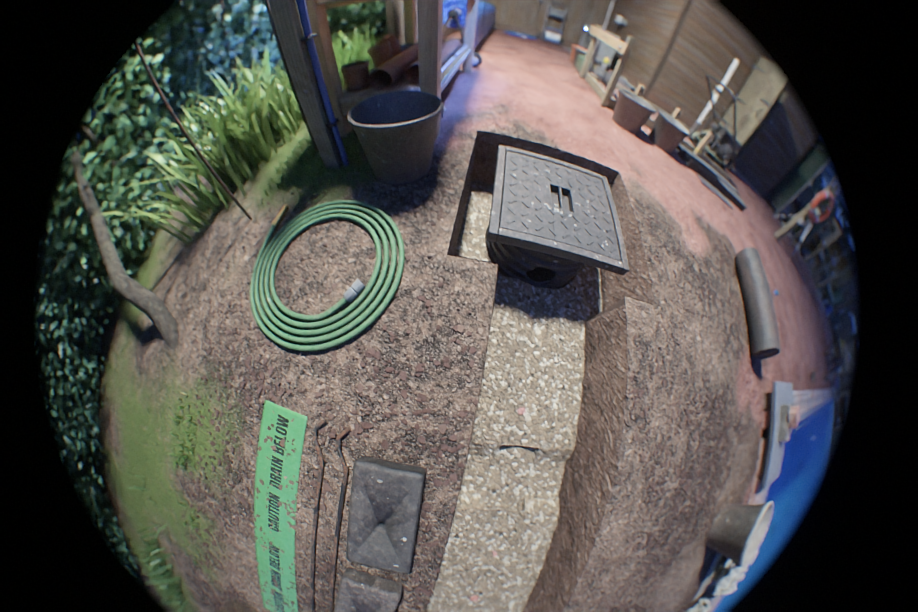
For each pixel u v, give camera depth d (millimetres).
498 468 781
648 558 359
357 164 850
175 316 607
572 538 521
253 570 320
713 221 916
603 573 367
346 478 484
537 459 786
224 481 438
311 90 492
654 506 442
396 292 661
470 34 978
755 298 599
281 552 377
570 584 385
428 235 729
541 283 1035
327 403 554
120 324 560
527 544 618
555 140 970
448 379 591
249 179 852
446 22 998
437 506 481
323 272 680
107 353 486
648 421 548
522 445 793
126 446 352
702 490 426
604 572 369
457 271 691
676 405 560
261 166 882
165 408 481
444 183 814
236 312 627
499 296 965
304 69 414
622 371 624
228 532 365
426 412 561
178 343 573
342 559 401
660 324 657
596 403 714
